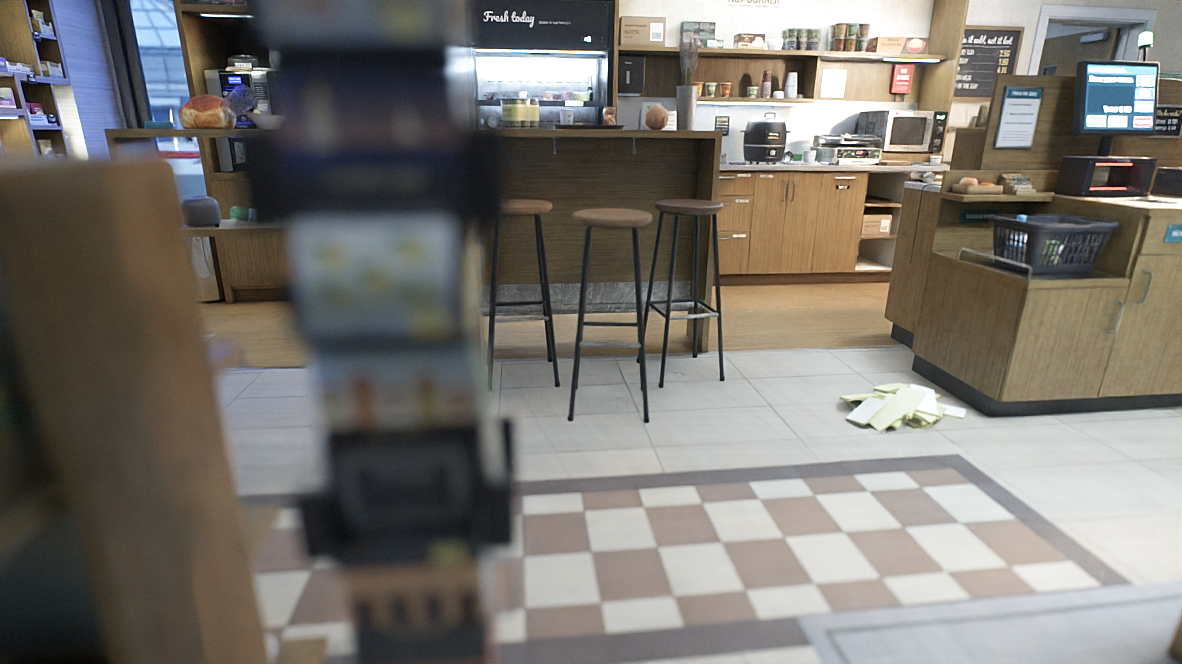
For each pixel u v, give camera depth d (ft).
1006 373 8.167
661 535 6.076
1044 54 19.915
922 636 4.825
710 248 10.435
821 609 5.127
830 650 4.694
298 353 10.867
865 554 5.797
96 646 2.552
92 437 1.954
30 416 1.967
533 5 12.747
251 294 14.010
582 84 15.170
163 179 2.390
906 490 6.837
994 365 8.367
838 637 4.817
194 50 12.481
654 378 9.902
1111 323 8.083
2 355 1.874
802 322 12.803
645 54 15.399
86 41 15.179
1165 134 9.499
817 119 16.450
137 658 2.143
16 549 2.377
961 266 8.935
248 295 14.009
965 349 8.917
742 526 6.215
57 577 2.434
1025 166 9.424
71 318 1.877
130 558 2.124
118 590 2.056
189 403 2.534
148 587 2.219
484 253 10.919
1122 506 6.542
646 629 4.922
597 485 6.929
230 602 2.830
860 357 10.857
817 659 4.638
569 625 4.958
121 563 2.075
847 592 5.317
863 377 9.991
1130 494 6.761
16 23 13.333
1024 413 8.647
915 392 8.353
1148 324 8.157
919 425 8.258
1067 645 4.738
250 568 3.047
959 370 9.053
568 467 7.296
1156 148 9.587
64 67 14.409
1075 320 8.002
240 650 2.912
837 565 5.651
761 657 4.657
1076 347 8.134
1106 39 17.710
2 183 1.635
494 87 14.958
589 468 7.278
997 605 5.144
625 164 10.726
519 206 8.839
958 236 9.569
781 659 4.639
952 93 15.371
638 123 15.672
